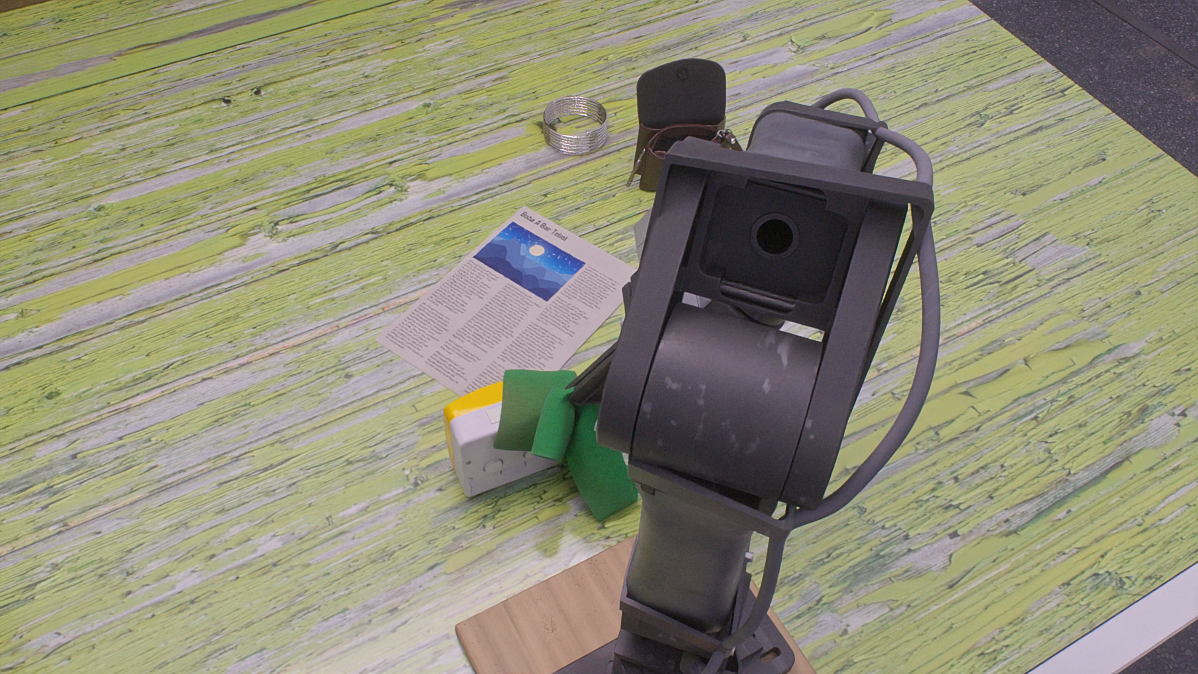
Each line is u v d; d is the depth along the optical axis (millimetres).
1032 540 793
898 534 792
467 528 781
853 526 794
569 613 725
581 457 766
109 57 1115
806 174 353
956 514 805
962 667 728
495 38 1163
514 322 907
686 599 537
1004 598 762
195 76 1101
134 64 1110
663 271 369
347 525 778
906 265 354
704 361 364
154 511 779
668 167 363
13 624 721
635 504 799
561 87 1113
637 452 382
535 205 999
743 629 488
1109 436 856
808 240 395
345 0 1197
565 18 1192
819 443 355
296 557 760
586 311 918
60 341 875
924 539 790
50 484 790
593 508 780
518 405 749
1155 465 840
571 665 692
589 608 728
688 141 384
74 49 1122
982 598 761
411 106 1084
